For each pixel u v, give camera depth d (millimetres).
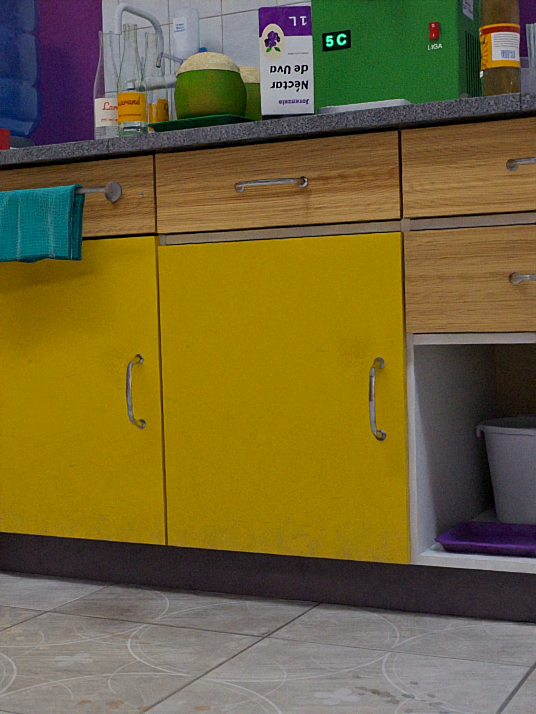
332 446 2032
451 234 1913
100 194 2225
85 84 2945
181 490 2178
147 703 1615
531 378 2436
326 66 2212
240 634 1951
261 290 2078
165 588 2281
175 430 2177
